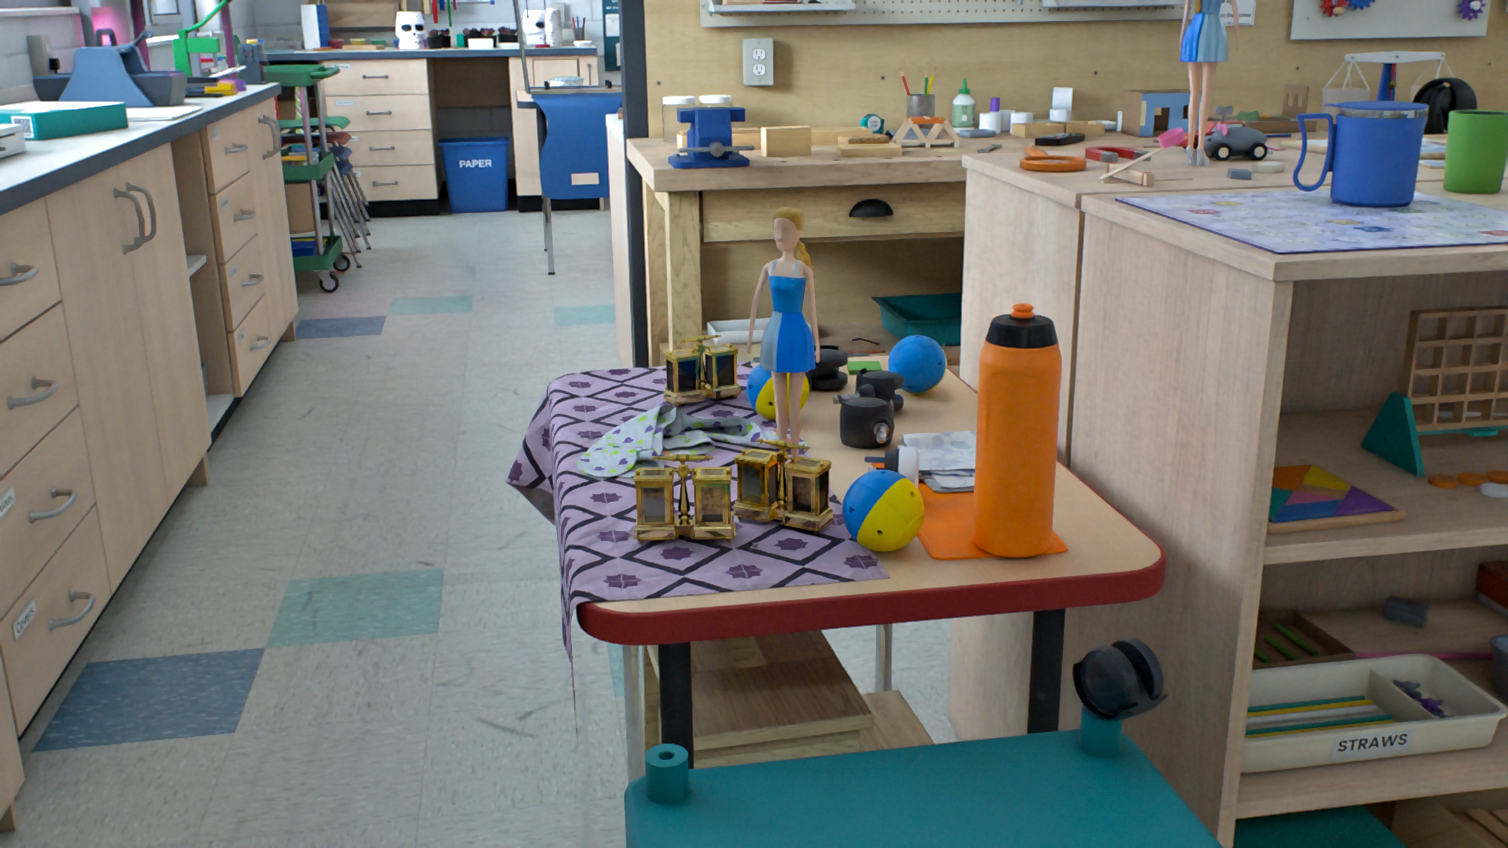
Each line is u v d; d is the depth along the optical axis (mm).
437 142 7622
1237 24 1705
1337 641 1618
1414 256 1174
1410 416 1441
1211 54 1715
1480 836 1630
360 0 7582
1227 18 3785
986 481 1248
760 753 1477
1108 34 3744
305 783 2049
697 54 3570
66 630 2211
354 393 4068
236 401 3934
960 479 1441
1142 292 1415
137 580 2774
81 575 2301
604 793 2014
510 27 7775
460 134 7901
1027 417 1214
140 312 2755
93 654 2462
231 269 3637
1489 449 1513
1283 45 3840
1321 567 1728
